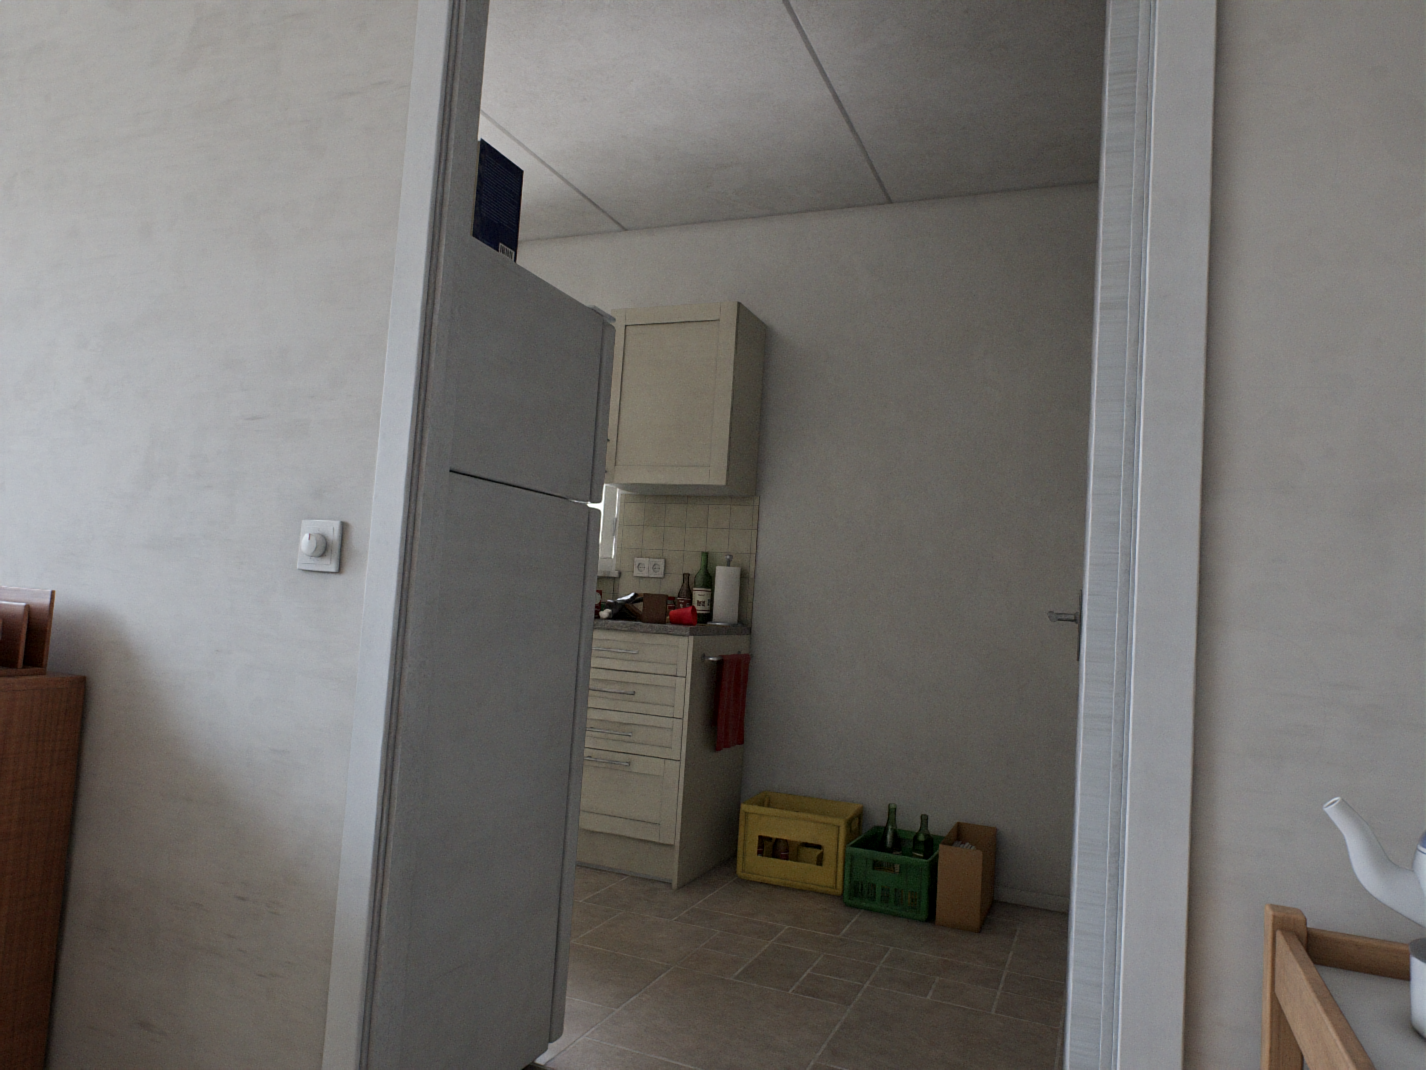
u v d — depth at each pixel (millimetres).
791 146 3406
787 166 3562
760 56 2860
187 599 1615
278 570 1540
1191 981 993
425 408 1462
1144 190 1080
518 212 1870
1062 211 3564
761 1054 2138
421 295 1460
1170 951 993
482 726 1762
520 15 2735
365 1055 1395
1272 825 978
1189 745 1002
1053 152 3322
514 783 1864
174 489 1650
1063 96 2966
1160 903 1000
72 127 1850
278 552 1543
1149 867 1007
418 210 1476
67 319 1804
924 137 3278
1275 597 994
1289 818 972
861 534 3754
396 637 1432
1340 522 978
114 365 1740
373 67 1556
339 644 1477
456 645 1684
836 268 3892
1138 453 1058
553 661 1979
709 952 2738
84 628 1709
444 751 1664
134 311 1732
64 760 1645
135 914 1597
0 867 1556
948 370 3678
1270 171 1031
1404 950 876
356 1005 1390
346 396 1516
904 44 2751
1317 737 969
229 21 1701
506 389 1794
